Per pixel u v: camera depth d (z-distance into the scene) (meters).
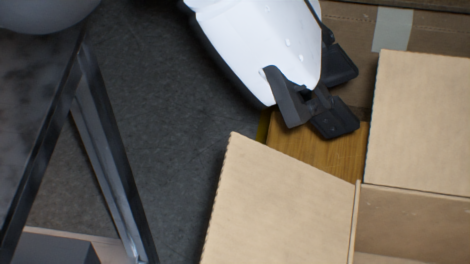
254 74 0.502
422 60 0.558
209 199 1.538
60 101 0.797
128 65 1.770
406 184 0.550
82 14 0.395
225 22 0.472
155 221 1.514
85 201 1.550
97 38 1.828
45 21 0.382
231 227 0.482
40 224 1.523
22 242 1.219
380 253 0.640
